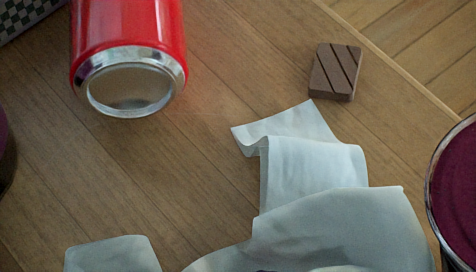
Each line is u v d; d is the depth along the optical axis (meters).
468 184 0.429
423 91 0.613
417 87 0.615
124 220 0.584
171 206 0.586
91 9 0.588
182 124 0.618
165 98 0.605
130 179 0.599
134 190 0.595
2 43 0.664
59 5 0.679
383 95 0.614
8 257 0.578
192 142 0.610
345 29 0.647
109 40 0.569
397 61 1.780
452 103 1.717
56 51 0.662
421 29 1.816
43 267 0.572
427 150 0.589
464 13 1.827
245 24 0.658
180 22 0.604
